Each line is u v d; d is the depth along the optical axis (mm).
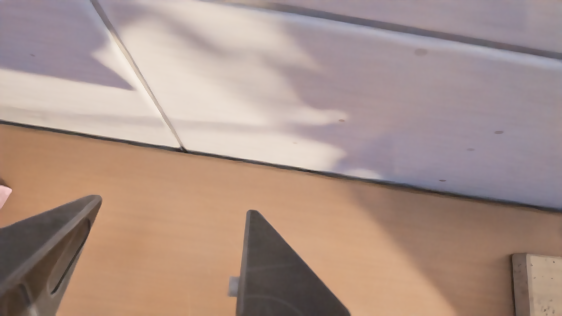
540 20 93
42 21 124
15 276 83
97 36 128
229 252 222
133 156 234
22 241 95
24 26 128
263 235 115
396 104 144
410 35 107
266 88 147
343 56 119
